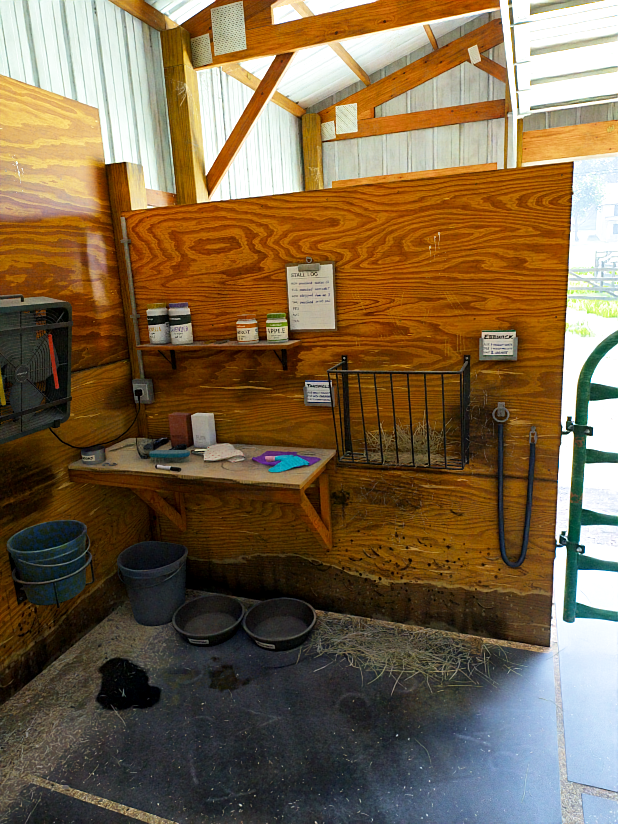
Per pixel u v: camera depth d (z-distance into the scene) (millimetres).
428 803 1837
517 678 2365
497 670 2418
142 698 2372
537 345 2260
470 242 2258
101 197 2826
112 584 2994
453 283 2316
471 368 2370
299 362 2634
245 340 2544
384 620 2797
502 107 4798
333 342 2554
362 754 2037
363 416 2370
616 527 3635
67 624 2704
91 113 2744
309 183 5372
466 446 2450
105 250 2864
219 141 3987
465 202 2230
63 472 2650
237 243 2603
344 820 1796
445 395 2434
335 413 2631
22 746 2160
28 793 1956
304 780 1946
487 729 2115
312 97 5200
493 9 2764
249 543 2972
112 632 2836
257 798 1889
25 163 2397
